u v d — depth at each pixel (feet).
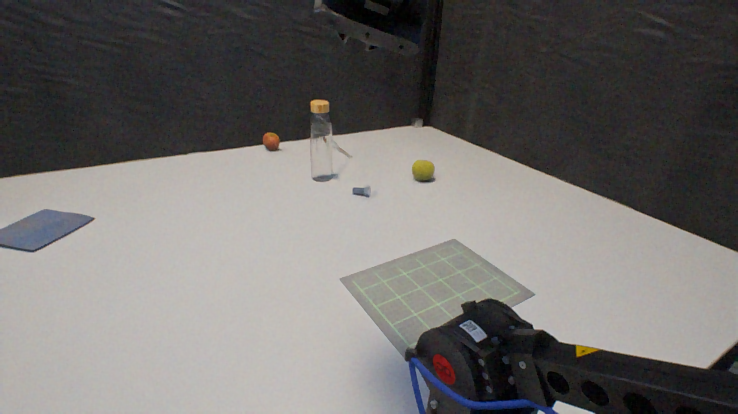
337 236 2.762
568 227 3.007
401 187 3.589
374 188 3.546
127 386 1.618
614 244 2.801
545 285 2.338
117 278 2.252
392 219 3.021
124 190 3.318
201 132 4.182
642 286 2.363
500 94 4.381
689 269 2.547
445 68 5.088
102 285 2.191
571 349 0.922
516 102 4.195
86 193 3.240
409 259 2.522
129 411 1.519
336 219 2.989
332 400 1.594
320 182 3.626
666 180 3.067
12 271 2.275
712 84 2.693
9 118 3.323
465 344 1.052
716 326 2.070
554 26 3.619
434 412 1.223
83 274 2.274
